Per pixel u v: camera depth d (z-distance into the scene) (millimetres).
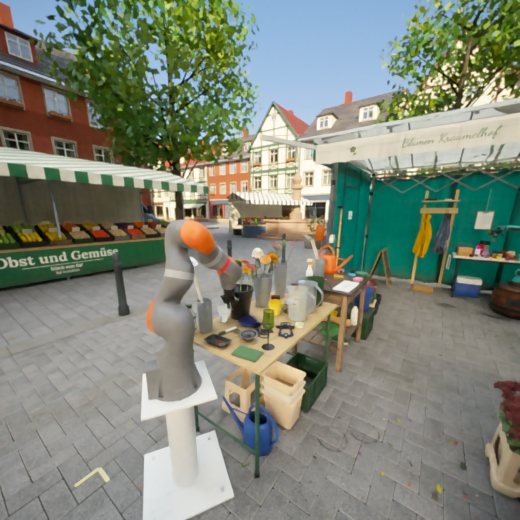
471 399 2000
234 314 1699
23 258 4710
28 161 4211
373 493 1321
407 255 5403
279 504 1266
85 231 5812
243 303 1664
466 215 4684
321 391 2065
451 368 2400
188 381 1171
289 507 1254
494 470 1390
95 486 1342
